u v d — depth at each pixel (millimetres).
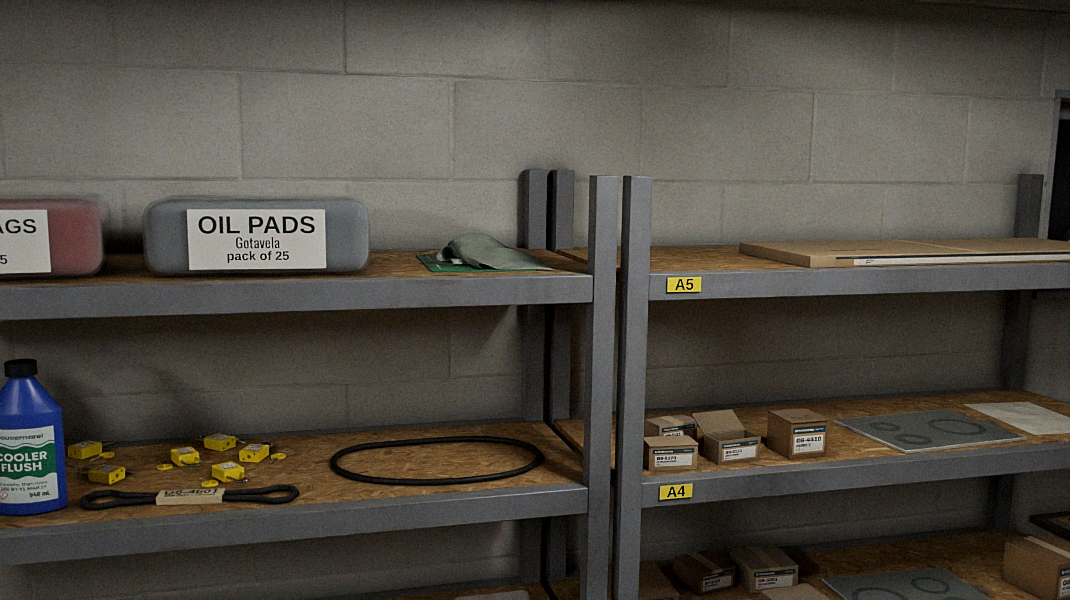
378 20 1819
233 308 1394
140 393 1814
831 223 2151
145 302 1361
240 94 1776
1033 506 2439
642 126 1996
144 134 1741
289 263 1448
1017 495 2418
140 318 1790
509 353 1995
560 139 1952
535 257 1692
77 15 1682
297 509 1481
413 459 1727
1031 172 2274
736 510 2203
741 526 2214
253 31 1763
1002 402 2186
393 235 1892
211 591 1907
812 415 1788
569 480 1629
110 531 1398
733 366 2142
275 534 1464
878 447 1837
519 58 1903
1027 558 2020
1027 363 2361
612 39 1949
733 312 2120
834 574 2102
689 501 1649
